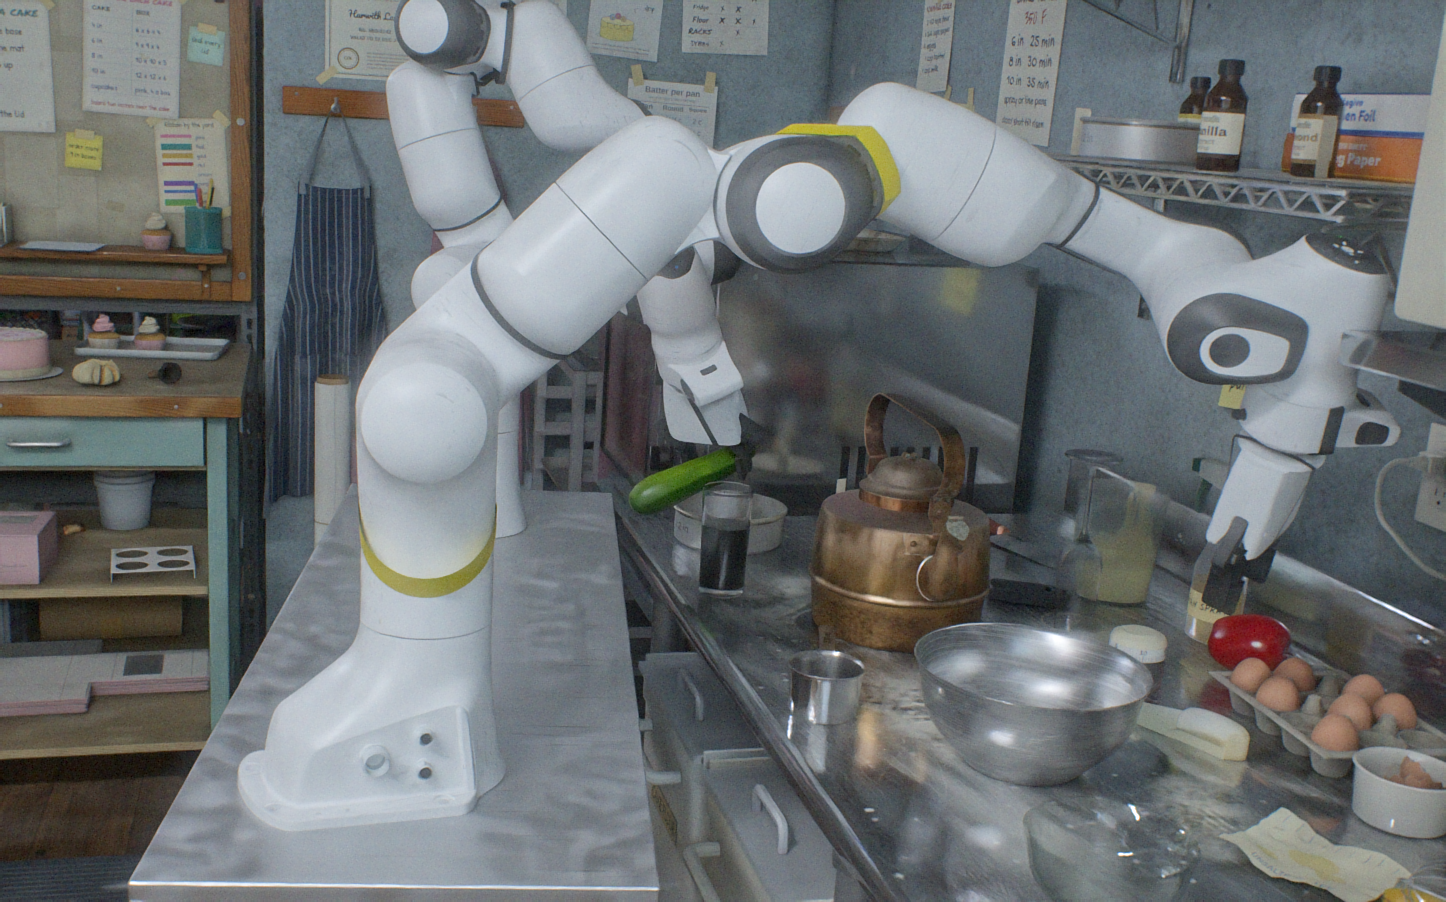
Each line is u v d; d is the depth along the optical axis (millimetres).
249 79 3300
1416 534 1687
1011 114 2648
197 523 3378
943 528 1665
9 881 2758
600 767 1306
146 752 3331
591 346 3173
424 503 1143
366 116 3321
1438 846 1310
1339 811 1366
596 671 1527
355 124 3331
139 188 3310
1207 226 1307
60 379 2907
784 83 3558
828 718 1484
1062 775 1356
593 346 3174
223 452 2907
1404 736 1482
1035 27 2562
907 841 1256
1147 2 2226
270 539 3507
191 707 3202
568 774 1288
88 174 3276
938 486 1723
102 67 3230
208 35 3269
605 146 1160
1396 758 1388
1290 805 1372
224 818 1173
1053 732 1311
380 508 1162
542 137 1836
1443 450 1629
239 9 3261
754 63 3528
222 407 2842
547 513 2101
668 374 1831
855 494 1772
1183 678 1680
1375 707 1509
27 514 3019
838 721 1487
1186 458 2126
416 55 1801
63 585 2915
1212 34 2067
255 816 1179
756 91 3545
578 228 1138
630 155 1142
